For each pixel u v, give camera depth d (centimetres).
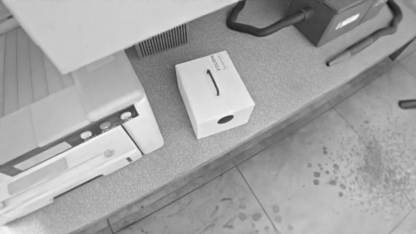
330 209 64.4
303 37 70.6
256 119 58.3
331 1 56.8
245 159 73.3
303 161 71.9
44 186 40.5
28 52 42.3
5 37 46.8
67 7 11.5
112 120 35.3
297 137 75.8
